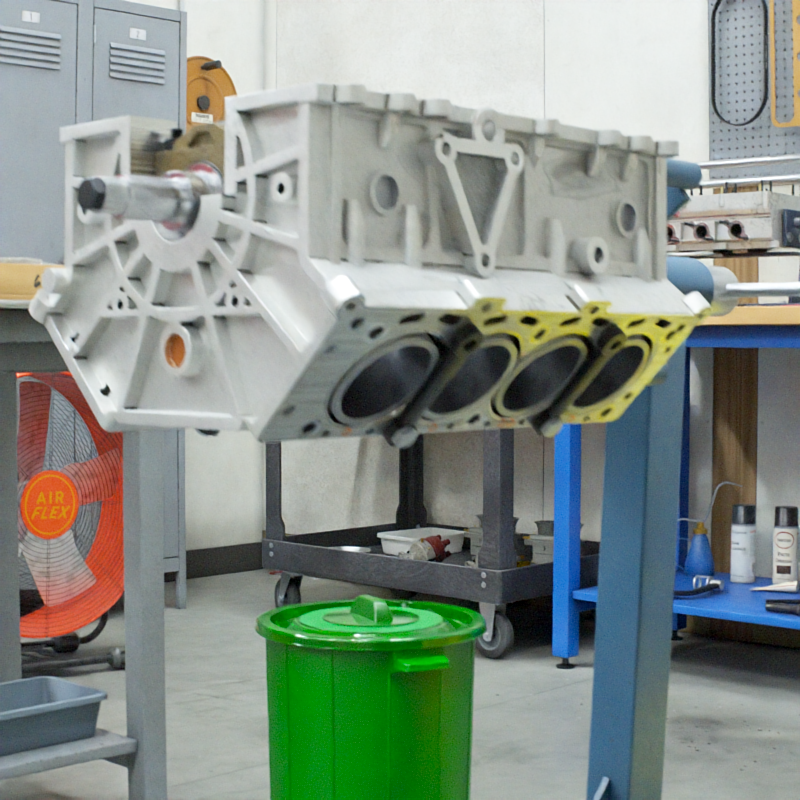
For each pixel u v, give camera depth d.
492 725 3.272
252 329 1.188
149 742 2.514
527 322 1.268
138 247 1.264
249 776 2.869
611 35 4.433
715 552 4.233
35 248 4.278
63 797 2.707
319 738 2.098
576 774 2.887
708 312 1.435
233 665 3.877
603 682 1.695
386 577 4.150
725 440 4.204
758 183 3.862
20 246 4.242
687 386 4.193
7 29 4.178
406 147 1.204
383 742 2.083
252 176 1.163
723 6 4.143
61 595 3.842
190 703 3.456
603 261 1.364
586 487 4.537
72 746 2.462
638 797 1.678
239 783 2.821
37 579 3.803
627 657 1.675
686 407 4.192
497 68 4.735
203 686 3.632
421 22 4.952
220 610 4.679
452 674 2.131
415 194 1.213
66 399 4.369
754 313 3.382
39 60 4.265
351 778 2.086
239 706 3.434
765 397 4.112
